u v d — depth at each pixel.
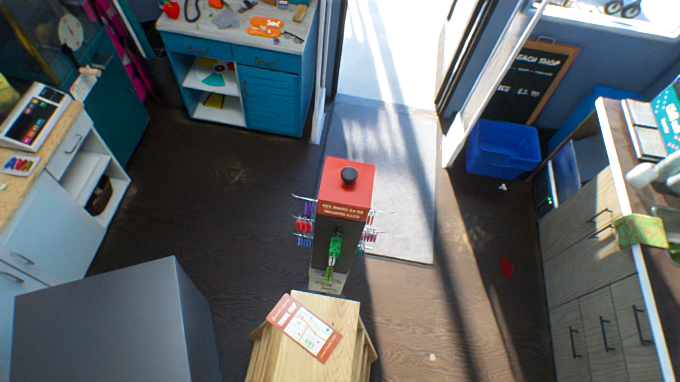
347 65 3.471
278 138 3.003
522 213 2.857
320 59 2.309
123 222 2.554
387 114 3.212
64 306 1.520
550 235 2.525
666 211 1.890
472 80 2.891
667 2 4.436
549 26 2.442
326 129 3.086
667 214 1.909
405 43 3.687
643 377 1.646
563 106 2.968
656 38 2.414
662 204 1.891
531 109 2.894
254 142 2.965
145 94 3.047
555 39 2.482
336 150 2.985
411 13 3.924
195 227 2.581
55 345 1.450
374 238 1.374
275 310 1.245
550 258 2.480
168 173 2.766
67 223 2.027
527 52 2.568
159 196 2.670
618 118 2.159
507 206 2.876
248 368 1.988
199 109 2.953
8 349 1.781
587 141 2.414
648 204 1.883
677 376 1.491
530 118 2.949
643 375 1.648
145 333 1.498
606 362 1.864
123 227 2.537
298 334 1.214
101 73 2.248
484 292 2.531
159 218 2.590
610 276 1.937
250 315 2.332
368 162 2.955
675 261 1.902
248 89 2.551
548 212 2.613
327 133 3.064
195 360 1.592
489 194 2.915
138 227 2.546
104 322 1.504
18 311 1.497
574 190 2.371
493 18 2.454
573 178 2.403
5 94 1.806
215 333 2.265
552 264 2.446
